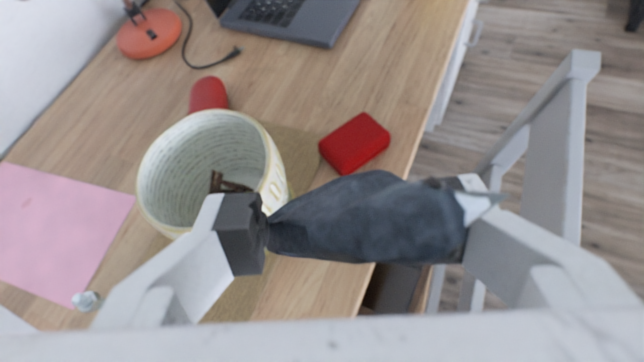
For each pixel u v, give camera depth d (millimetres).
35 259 482
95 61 678
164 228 314
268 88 560
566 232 276
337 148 440
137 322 63
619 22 1413
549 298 57
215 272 86
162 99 593
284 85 557
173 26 652
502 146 470
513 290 75
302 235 87
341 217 75
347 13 589
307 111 523
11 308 455
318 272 406
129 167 534
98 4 683
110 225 487
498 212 77
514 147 461
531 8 1534
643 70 1290
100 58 680
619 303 55
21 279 471
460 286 1053
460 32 923
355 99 518
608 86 1284
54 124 612
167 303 66
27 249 493
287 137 502
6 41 568
